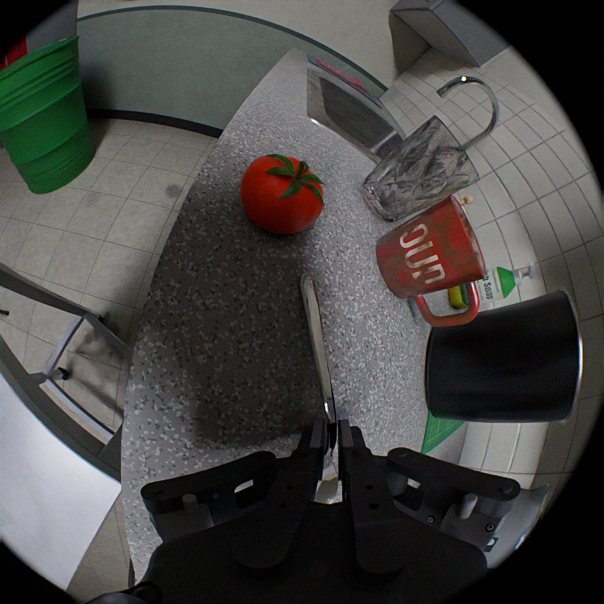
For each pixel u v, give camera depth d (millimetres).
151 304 101
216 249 123
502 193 234
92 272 806
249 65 703
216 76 780
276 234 143
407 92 509
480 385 117
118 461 124
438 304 236
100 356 749
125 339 818
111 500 88
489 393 105
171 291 107
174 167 1104
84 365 703
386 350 163
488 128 181
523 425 119
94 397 687
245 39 521
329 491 105
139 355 93
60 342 534
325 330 141
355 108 460
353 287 162
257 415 109
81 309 566
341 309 151
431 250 128
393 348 168
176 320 105
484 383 113
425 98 418
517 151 145
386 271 175
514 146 148
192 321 108
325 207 173
